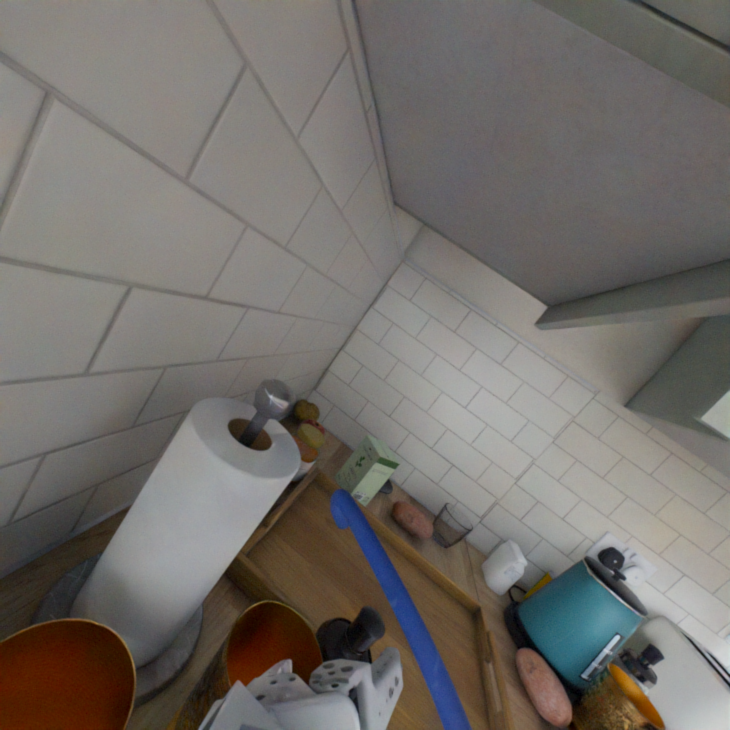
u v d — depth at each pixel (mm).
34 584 299
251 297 353
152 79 153
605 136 194
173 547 240
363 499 736
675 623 844
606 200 239
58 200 152
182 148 186
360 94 291
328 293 558
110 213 175
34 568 308
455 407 910
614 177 216
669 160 182
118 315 222
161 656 300
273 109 222
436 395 918
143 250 206
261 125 222
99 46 131
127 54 140
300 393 884
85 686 212
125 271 205
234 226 262
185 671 311
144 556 244
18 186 137
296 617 294
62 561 326
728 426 529
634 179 208
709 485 802
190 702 253
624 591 615
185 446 234
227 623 369
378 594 534
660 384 768
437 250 891
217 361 379
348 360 962
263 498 247
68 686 214
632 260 282
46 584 304
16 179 136
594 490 856
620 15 139
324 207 363
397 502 782
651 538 838
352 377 964
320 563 515
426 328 908
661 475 821
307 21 202
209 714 138
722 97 142
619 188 222
